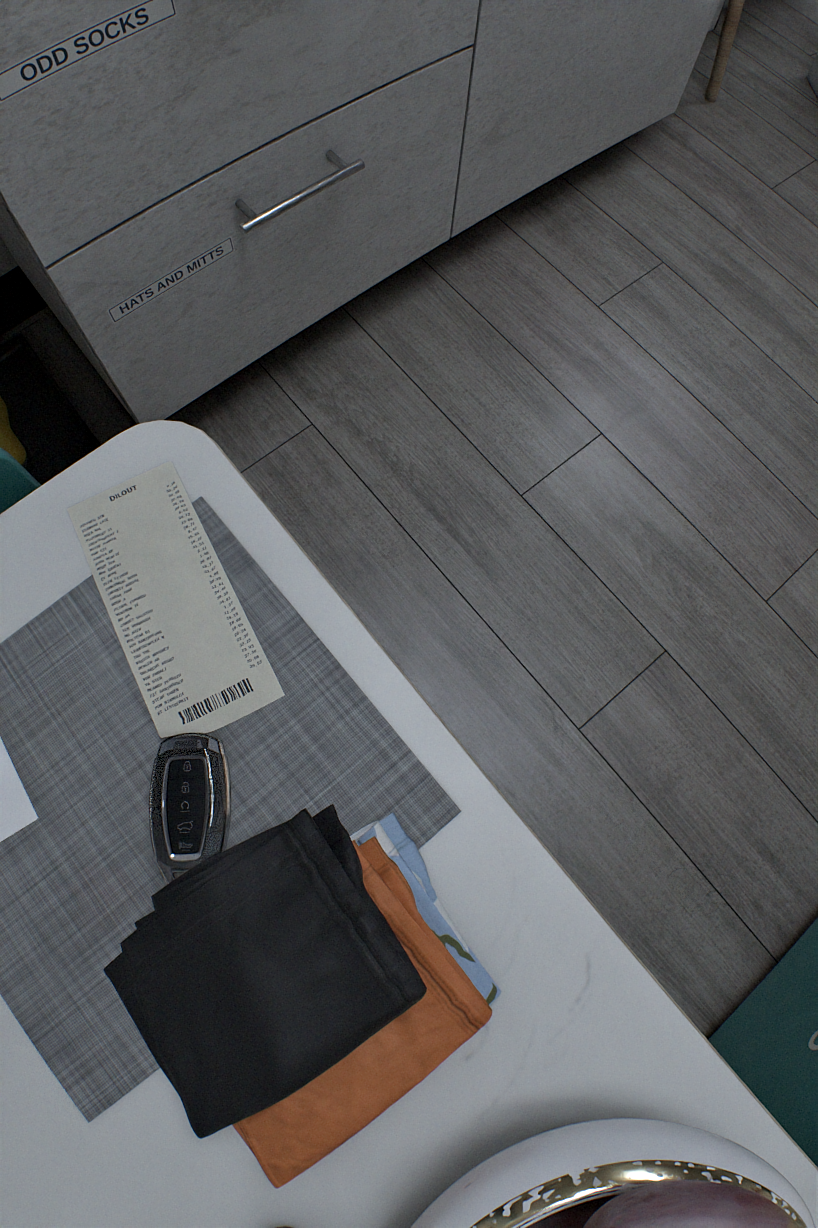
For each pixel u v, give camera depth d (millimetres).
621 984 369
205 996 345
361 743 408
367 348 1115
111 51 504
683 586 993
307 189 729
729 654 962
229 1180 333
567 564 1001
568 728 926
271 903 360
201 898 361
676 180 1257
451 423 1073
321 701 416
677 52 1020
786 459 1064
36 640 425
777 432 1080
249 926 355
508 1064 355
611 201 1232
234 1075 333
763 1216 216
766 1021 722
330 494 1031
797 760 915
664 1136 287
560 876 388
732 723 931
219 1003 343
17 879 379
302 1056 332
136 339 793
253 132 666
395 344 1118
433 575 993
